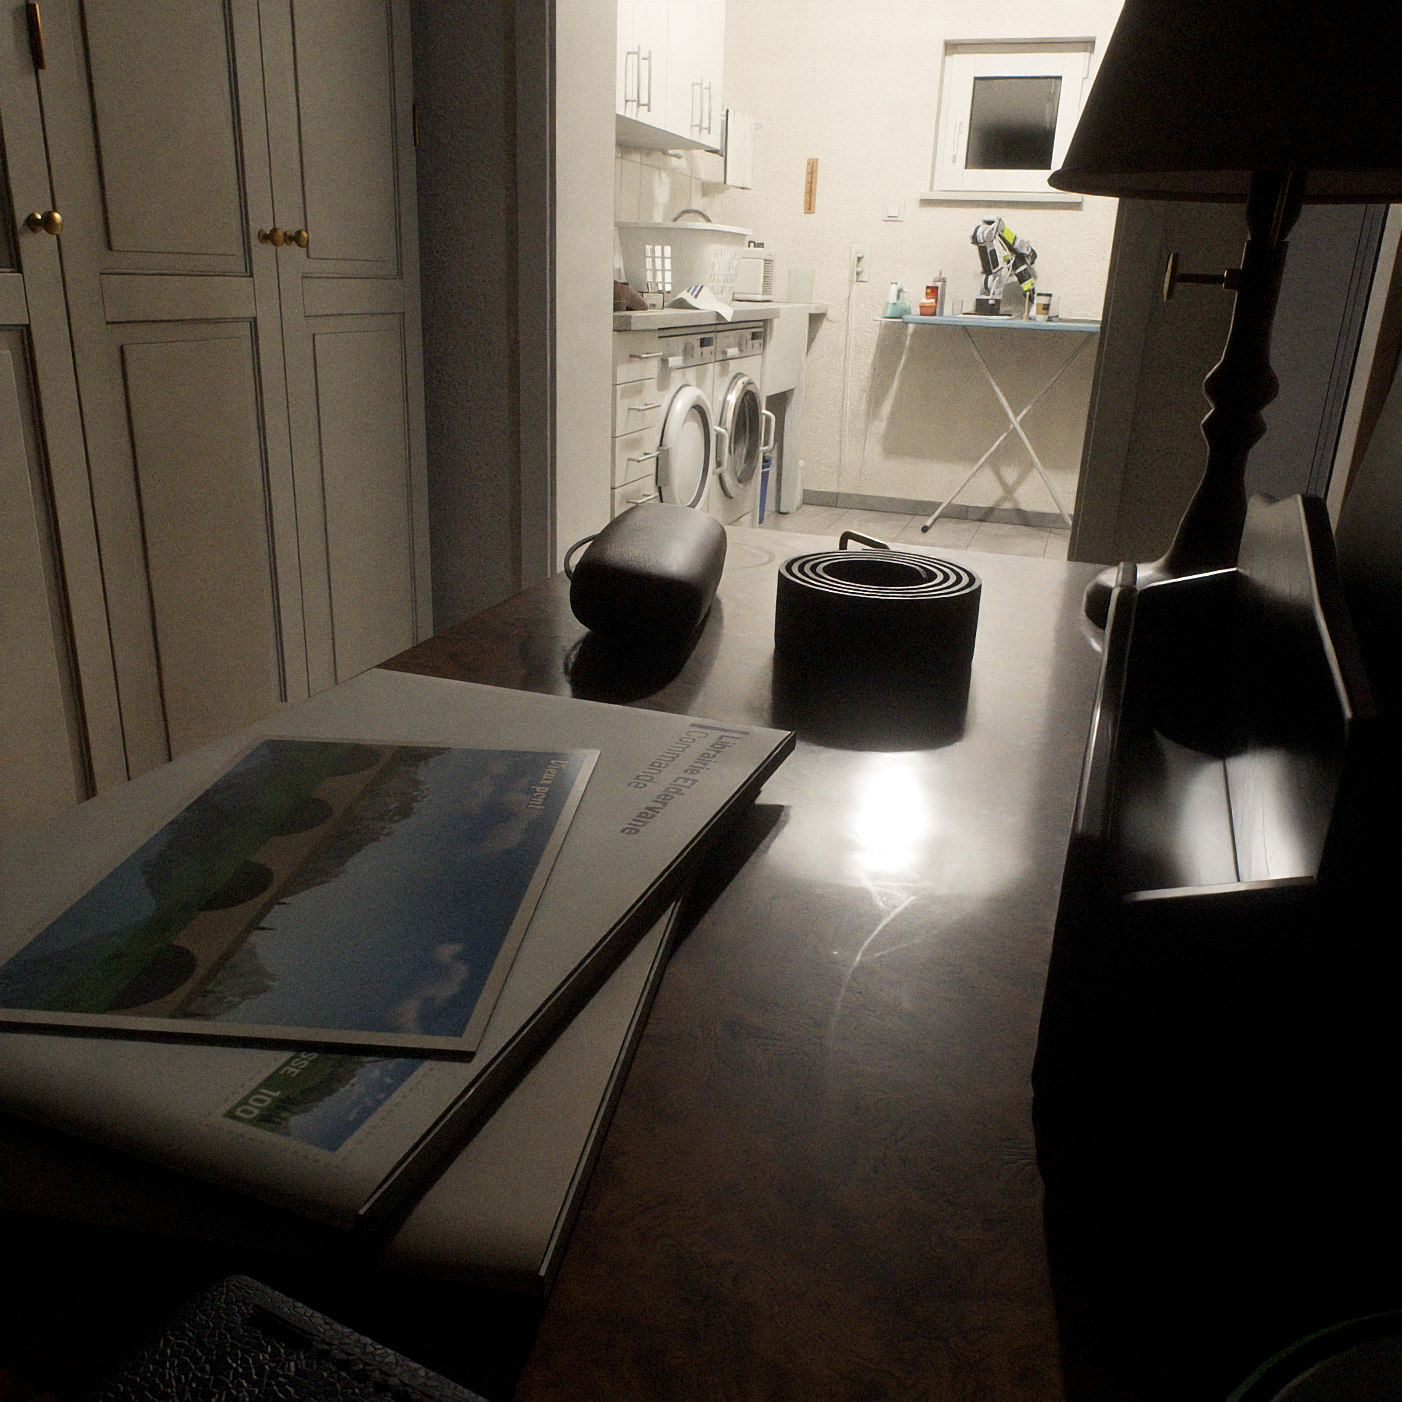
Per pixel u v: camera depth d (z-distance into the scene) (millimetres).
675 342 3679
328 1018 225
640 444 3479
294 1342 157
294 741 358
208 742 1914
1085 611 594
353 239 2089
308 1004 229
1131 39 490
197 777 334
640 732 373
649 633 496
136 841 293
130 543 1692
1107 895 292
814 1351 179
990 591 626
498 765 343
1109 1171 218
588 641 515
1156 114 472
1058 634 554
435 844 295
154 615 1764
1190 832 328
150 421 1701
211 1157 192
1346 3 434
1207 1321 187
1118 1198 211
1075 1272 195
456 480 2478
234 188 1802
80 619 1626
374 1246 185
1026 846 343
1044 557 4728
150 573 1743
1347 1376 127
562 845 297
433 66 2228
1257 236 528
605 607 493
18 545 1519
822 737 418
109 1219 190
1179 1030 220
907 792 376
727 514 4489
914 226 5115
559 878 281
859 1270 194
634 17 3573
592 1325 182
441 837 298
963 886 319
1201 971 215
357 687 409
